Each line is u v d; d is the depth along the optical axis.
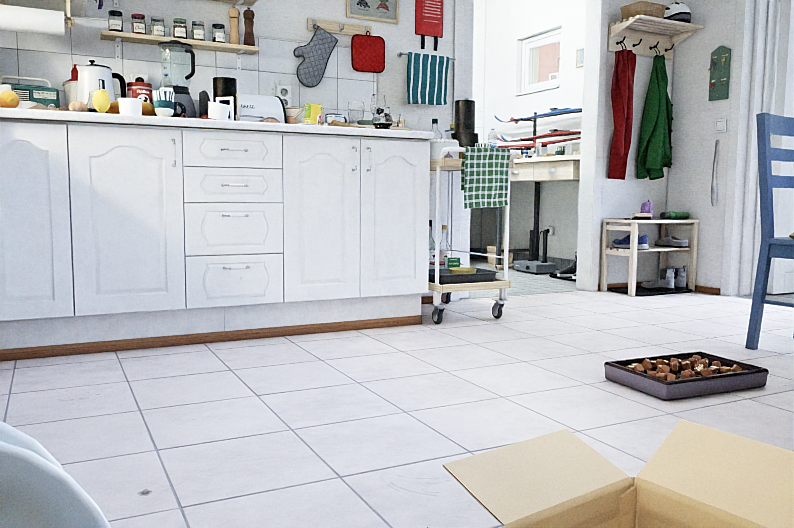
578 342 2.895
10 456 0.209
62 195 2.474
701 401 2.075
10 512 0.215
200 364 2.469
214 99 2.899
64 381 2.233
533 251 5.593
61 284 2.500
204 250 2.721
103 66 2.735
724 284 4.296
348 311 3.106
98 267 2.552
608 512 1.042
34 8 2.662
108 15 3.027
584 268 4.485
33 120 2.428
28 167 2.417
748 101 4.186
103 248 2.552
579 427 1.832
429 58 3.697
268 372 2.366
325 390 2.158
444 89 3.757
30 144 2.417
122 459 1.586
